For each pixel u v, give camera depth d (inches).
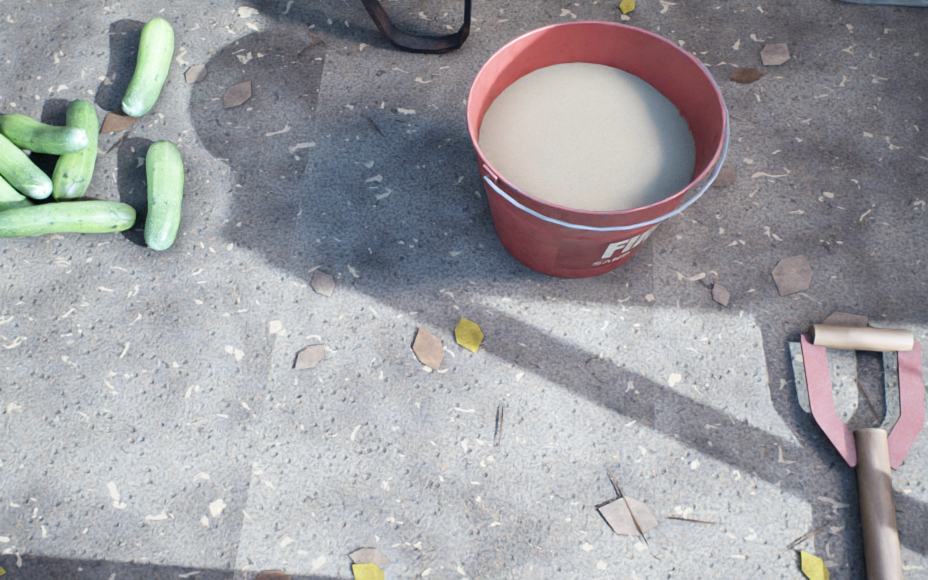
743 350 45.99
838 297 47.21
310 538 42.14
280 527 42.35
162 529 42.32
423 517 42.54
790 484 43.17
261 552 41.88
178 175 48.80
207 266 47.98
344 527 42.35
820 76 53.08
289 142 51.21
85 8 55.23
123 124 51.65
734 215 49.23
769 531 42.26
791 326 46.53
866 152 50.90
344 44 54.08
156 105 52.26
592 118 43.35
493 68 42.01
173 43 53.05
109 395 45.03
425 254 48.26
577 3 55.37
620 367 45.62
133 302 47.12
